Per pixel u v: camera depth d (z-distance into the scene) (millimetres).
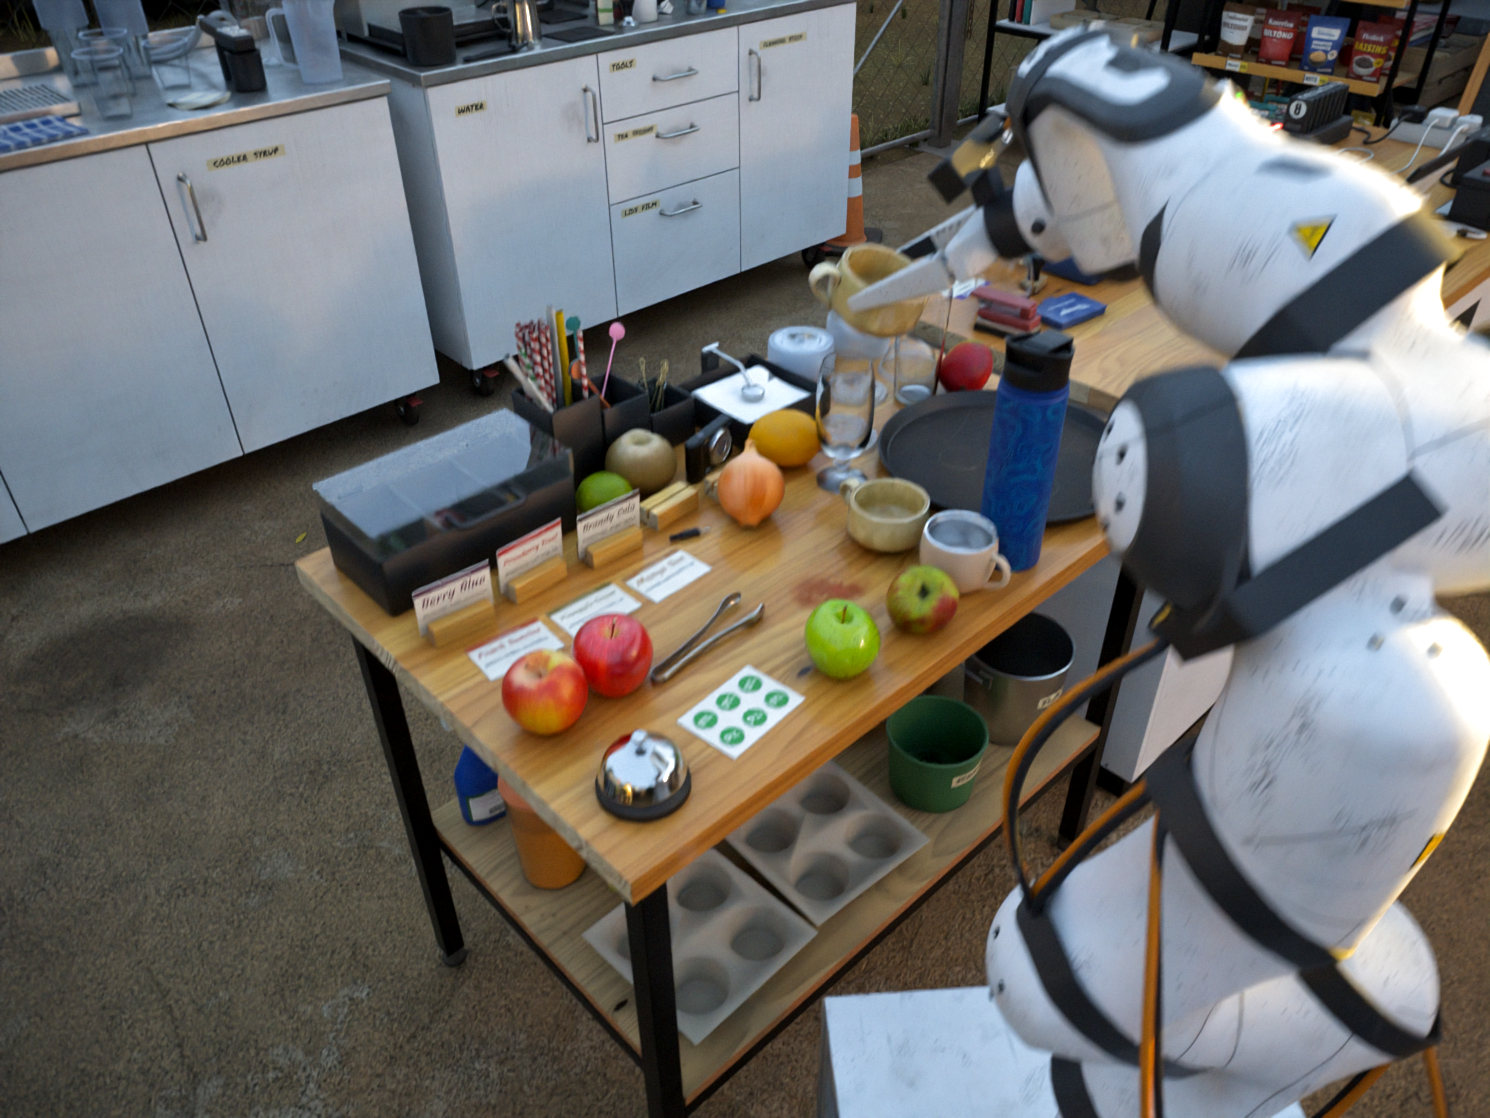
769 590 1241
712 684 1118
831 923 1430
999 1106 945
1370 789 462
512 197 2912
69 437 2412
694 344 3489
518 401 1365
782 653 1155
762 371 1582
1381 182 498
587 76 2912
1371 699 452
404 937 1765
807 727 1068
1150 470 479
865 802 1535
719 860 1457
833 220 3811
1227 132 604
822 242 3911
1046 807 1971
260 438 2715
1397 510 458
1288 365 491
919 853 1519
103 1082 1577
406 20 2598
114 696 2216
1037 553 1264
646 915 1022
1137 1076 719
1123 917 608
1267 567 470
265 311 2590
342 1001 1676
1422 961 630
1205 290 549
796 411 1427
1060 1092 751
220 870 1873
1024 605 1237
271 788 2019
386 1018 1654
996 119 983
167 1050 1615
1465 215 2129
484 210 2871
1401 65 4121
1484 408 467
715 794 1001
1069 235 833
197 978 1709
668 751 985
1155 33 4452
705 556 1293
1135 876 607
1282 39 4123
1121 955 607
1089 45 754
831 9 3397
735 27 3175
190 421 2579
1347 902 510
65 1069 1593
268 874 1865
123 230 2312
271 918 1795
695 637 1167
